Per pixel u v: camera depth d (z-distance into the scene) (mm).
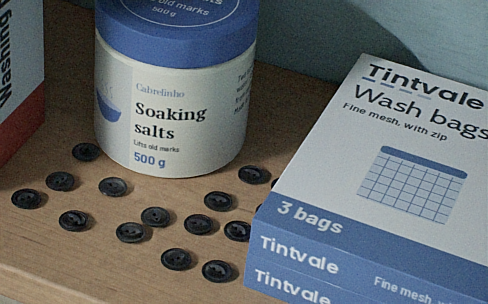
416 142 682
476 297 582
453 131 694
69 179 699
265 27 816
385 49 788
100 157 725
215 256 663
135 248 662
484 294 584
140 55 659
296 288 629
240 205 701
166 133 689
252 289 644
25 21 678
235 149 728
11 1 653
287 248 615
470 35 757
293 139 759
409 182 651
